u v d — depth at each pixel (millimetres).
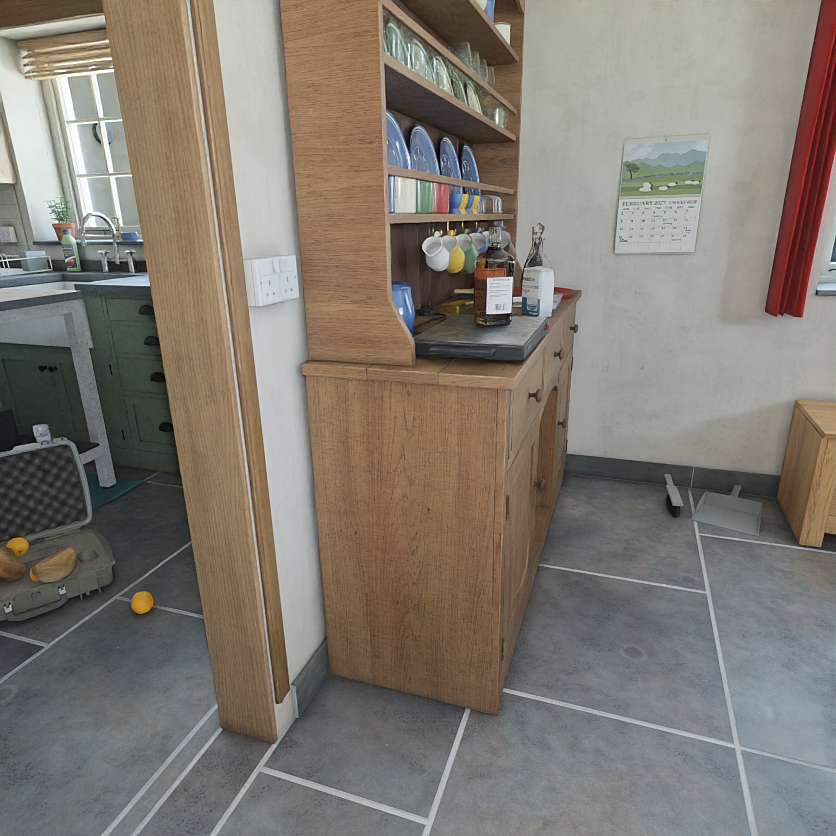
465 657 1444
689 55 2188
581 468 2800
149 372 2727
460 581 1380
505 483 1278
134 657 1694
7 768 1362
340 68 1132
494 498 1284
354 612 1517
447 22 1803
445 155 2084
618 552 2167
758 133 2193
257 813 1243
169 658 1687
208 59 969
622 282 2500
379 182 1175
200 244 1043
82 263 3392
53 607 1891
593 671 1606
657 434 2649
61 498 2197
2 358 3014
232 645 1342
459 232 2363
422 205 1532
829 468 2084
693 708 1483
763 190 2241
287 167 1233
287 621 1405
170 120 988
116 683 1601
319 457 1402
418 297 1977
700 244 2363
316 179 1216
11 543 2046
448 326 1480
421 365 1285
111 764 1364
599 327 2587
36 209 3473
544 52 2335
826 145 2046
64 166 3565
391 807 1249
